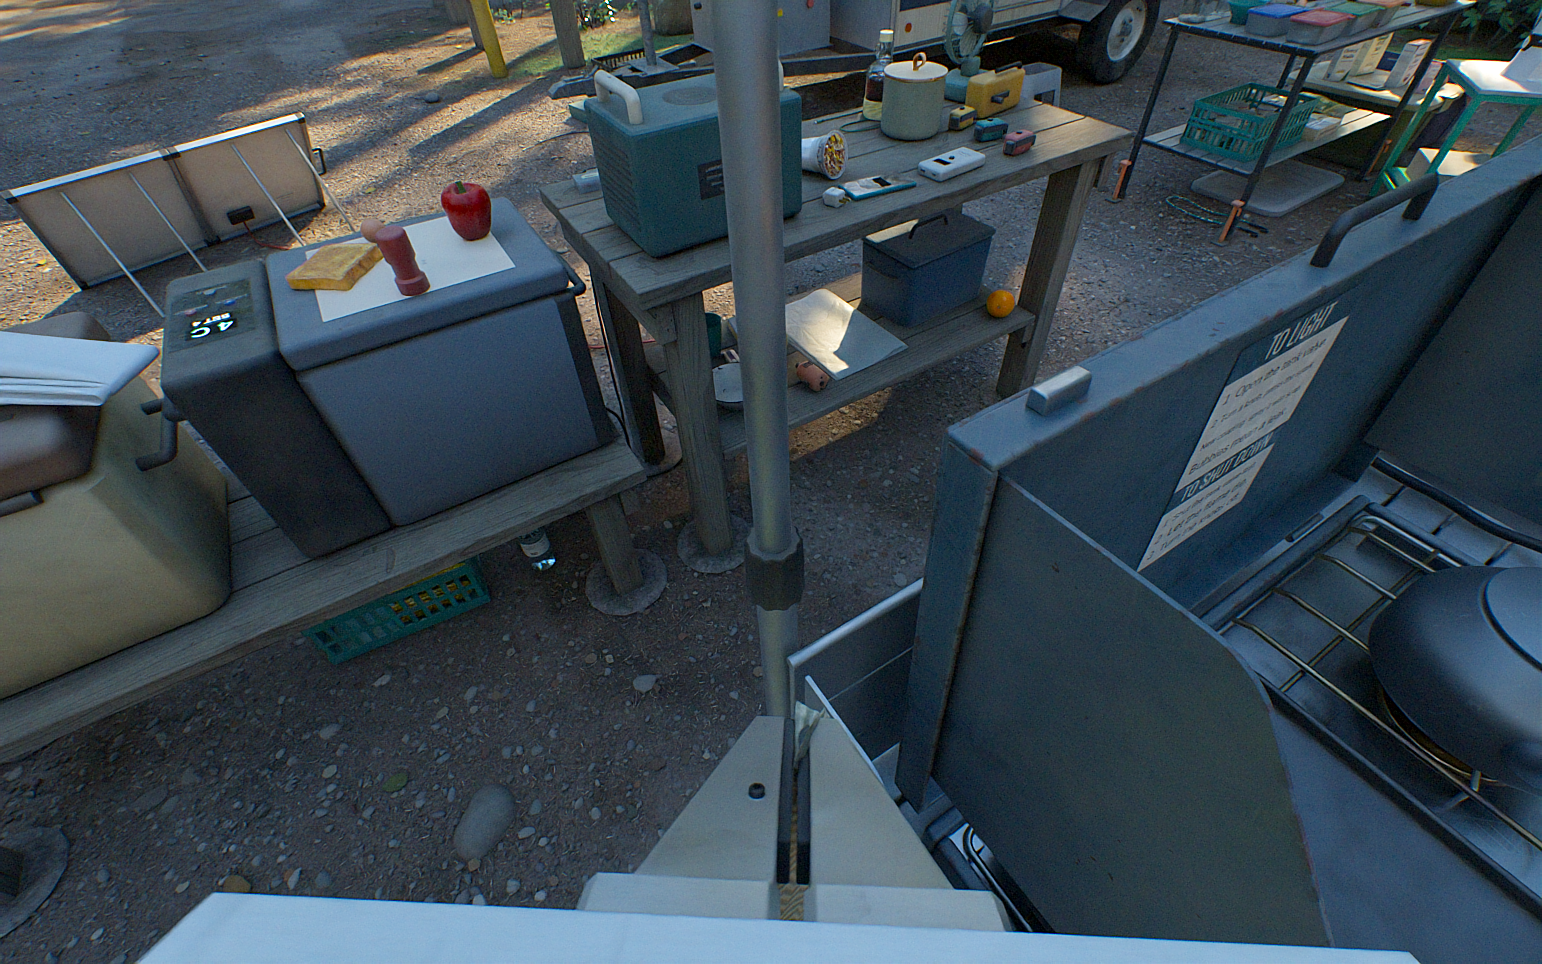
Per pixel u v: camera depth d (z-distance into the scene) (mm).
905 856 91
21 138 4301
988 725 330
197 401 980
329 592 1202
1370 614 556
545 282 1158
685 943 61
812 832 96
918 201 1358
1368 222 359
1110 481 362
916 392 2200
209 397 985
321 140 4110
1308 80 3320
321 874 1240
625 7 6263
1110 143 1575
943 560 290
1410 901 401
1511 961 380
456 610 1621
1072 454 317
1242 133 2699
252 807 1328
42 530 950
